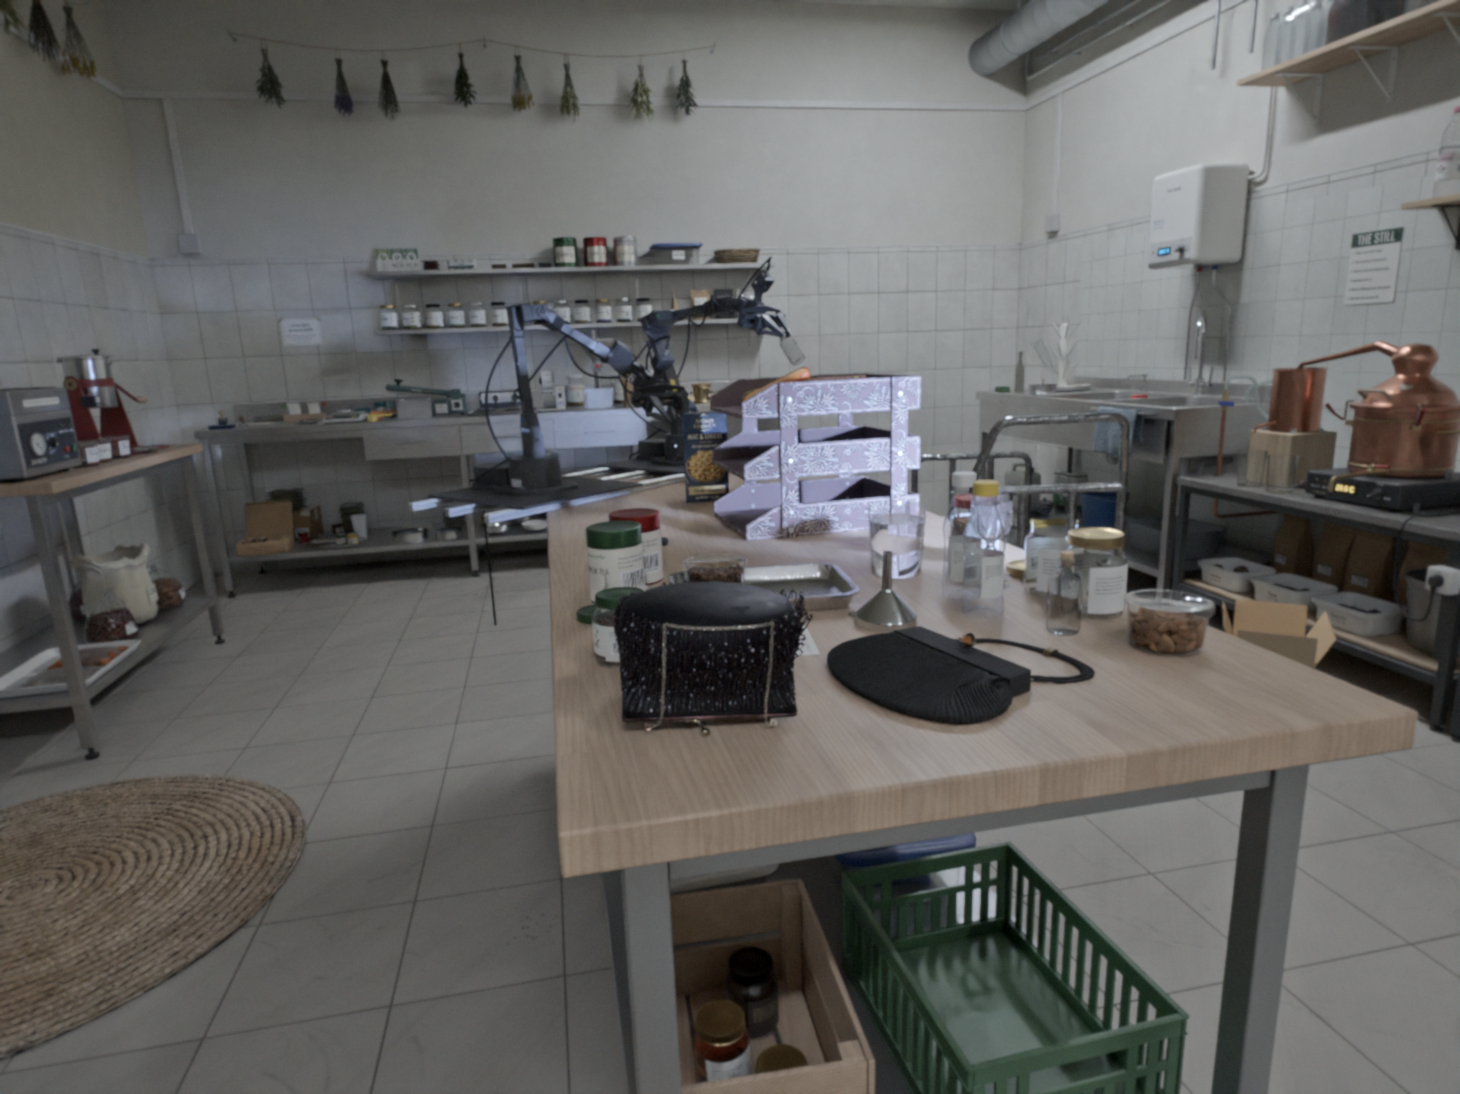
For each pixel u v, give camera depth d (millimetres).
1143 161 4526
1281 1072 1441
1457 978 1630
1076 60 4999
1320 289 3563
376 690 3263
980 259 5698
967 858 1416
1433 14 2839
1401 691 2898
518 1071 1503
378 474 5225
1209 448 3651
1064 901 1286
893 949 1195
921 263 5623
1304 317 3648
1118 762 752
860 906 1299
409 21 4749
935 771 732
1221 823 2170
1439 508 2782
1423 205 2971
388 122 4834
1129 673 925
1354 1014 1555
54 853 2229
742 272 5404
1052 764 739
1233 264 3995
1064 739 781
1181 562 3622
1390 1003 1577
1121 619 1099
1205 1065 1461
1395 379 2823
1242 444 3679
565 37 4921
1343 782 2340
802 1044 1242
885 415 5797
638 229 5224
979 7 5327
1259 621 3024
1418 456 2757
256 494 5110
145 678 3485
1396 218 3226
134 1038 1611
